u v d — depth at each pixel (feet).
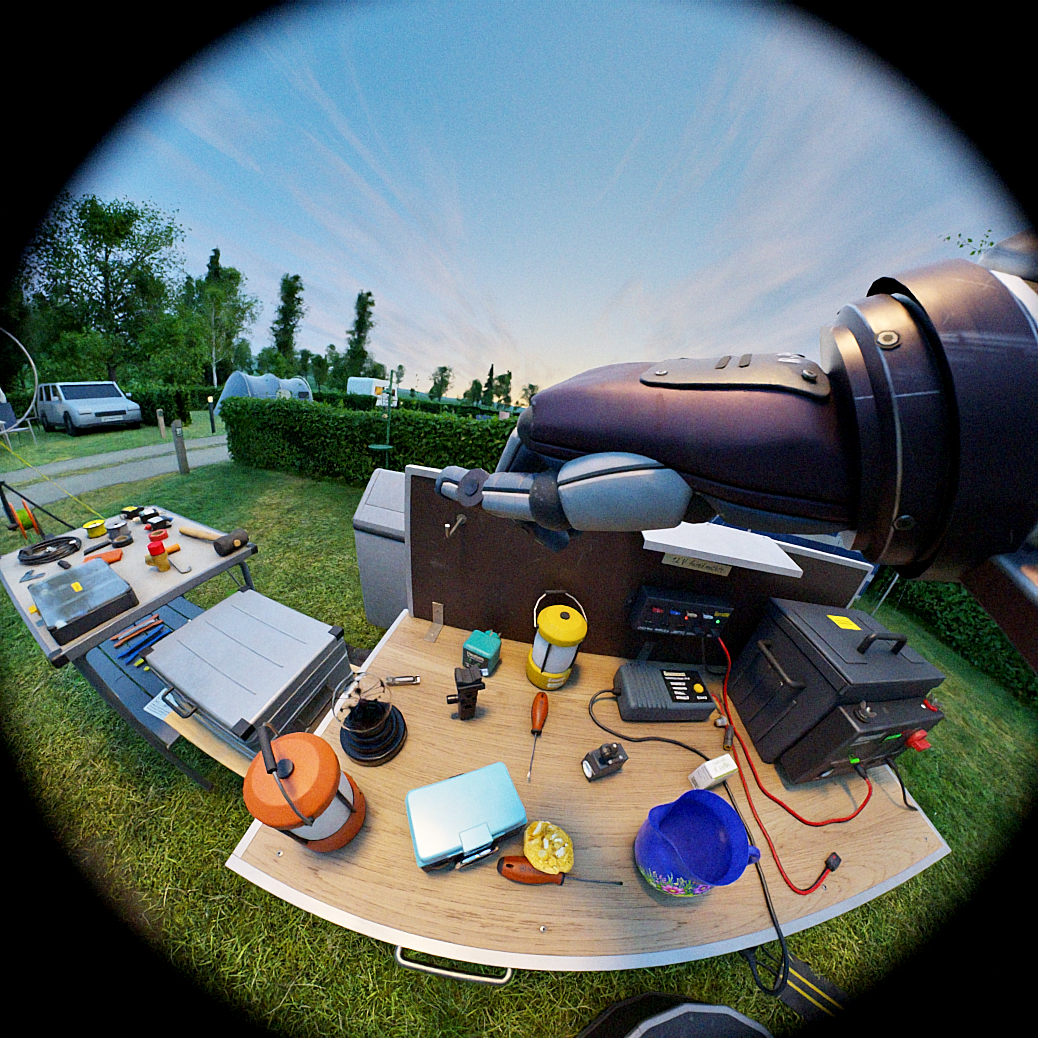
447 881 0.582
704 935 0.435
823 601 1.535
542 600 1.665
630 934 0.467
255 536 5.740
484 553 1.575
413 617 1.815
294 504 7.878
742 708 1.371
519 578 1.618
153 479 6.918
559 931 0.480
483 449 8.997
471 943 0.423
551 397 0.231
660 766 1.092
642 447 0.184
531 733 1.212
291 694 1.324
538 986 0.881
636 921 0.504
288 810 0.416
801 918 0.403
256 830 0.515
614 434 0.194
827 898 0.435
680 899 0.558
